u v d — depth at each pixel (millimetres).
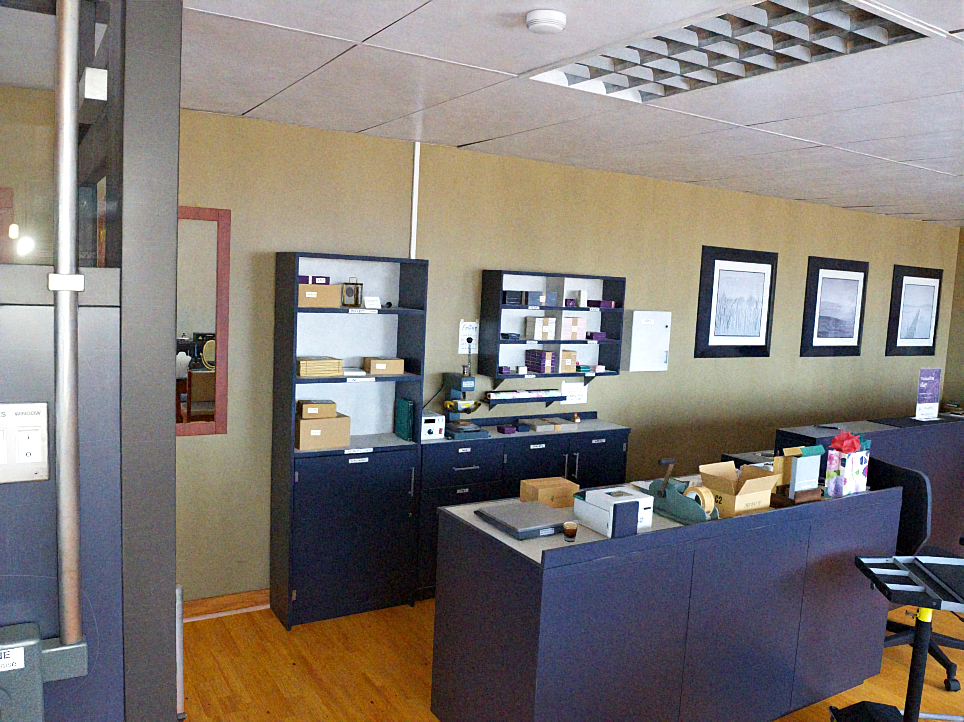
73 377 939
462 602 2804
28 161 3272
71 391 938
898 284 6696
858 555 3269
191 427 3733
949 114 2897
